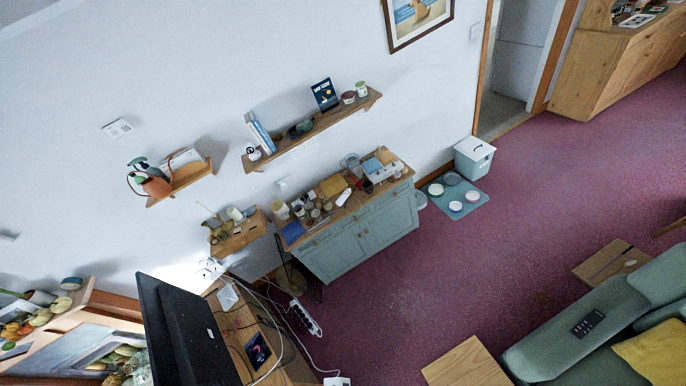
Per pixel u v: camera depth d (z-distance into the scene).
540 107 2.738
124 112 1.190
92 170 1.280
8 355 1.616
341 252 2.000
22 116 1.051
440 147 2.428
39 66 0.986
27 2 0.726
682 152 2.038
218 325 1.786
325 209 1.735
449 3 1.549
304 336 2.065
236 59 1.253
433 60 1.769
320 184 1.960
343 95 1.550
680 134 2.138
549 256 1.864
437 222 2.340
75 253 1.509
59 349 1.822
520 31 2.568
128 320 1.863
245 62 1.278
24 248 1.370
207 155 1.488
